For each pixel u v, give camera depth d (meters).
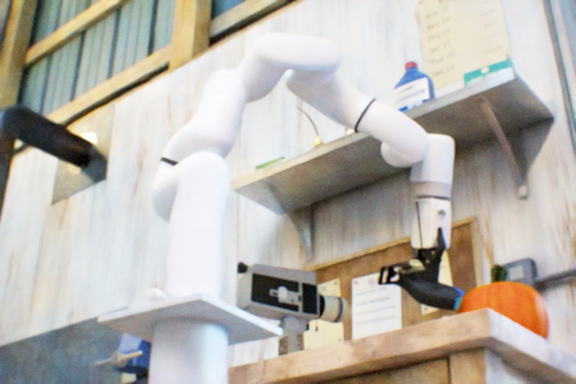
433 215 1.663
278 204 2.546
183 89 3.268
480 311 1.327
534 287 1.913
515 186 2.097
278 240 2.595
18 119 3.280
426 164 1.695
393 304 2.201
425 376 1.412
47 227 3.574
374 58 2.617
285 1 3.277
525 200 2.062
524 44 2.244
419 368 1.426
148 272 2.974
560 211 1.984
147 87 3.454
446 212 1.670
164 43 3.787
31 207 3.739
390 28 2.620
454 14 2.455
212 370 1.242
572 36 2.143
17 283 3.571
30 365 3.157
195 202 1.377
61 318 3.239
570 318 1.864
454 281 2.104
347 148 2.235
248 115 2.931
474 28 2.383
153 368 1.254
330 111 1.668
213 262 1.344
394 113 1.633
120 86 3.828
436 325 1.372
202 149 1.480
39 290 3.427
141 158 3.281
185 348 1.241
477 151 2.217
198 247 1.340
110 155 3.446
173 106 3.269
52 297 3.339
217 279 1.341
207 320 1.272
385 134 1.623
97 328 2.954
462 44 2.391
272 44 1.543
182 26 3.479
